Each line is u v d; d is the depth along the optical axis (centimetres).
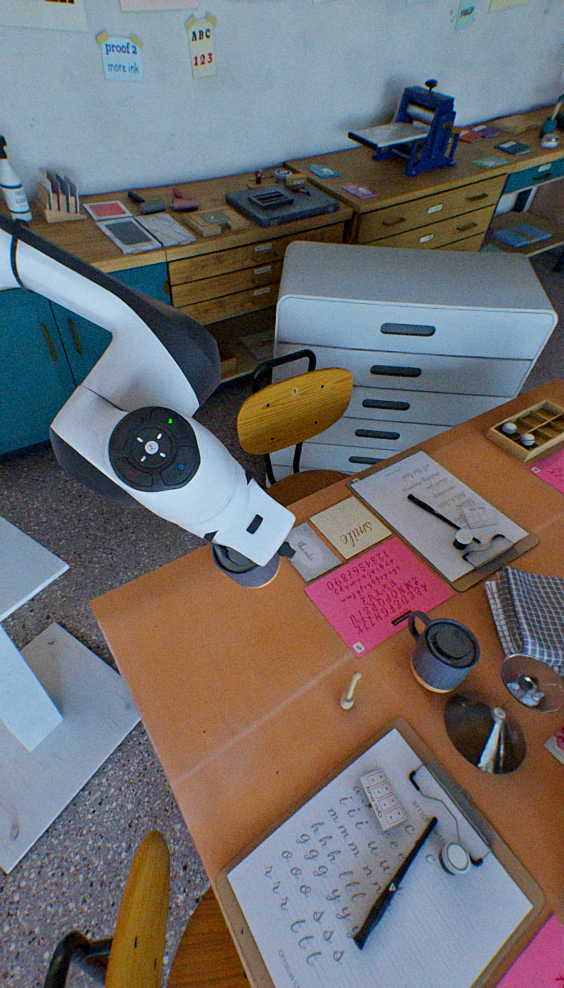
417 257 172.7
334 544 105.0
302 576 99.2
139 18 199.4
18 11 182.2
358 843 71.5
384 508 112.1
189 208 218.6
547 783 78.6
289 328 160.7
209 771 76.4
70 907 127.3
